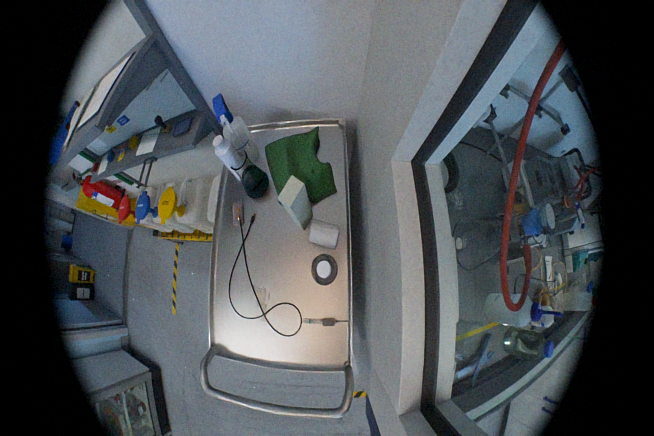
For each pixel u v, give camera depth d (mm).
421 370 213
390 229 305
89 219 1490
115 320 1046
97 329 750
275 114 588
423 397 195
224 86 447
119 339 984
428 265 244
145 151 457
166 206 651
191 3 207
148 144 463
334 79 466
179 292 1250
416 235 263
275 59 396
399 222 269
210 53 338
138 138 481
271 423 998
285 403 1047
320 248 483
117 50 190
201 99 453
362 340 529
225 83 438
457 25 87
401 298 245
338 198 514
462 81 134
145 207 660
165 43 252
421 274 249
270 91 495
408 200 276
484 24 76
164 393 996
